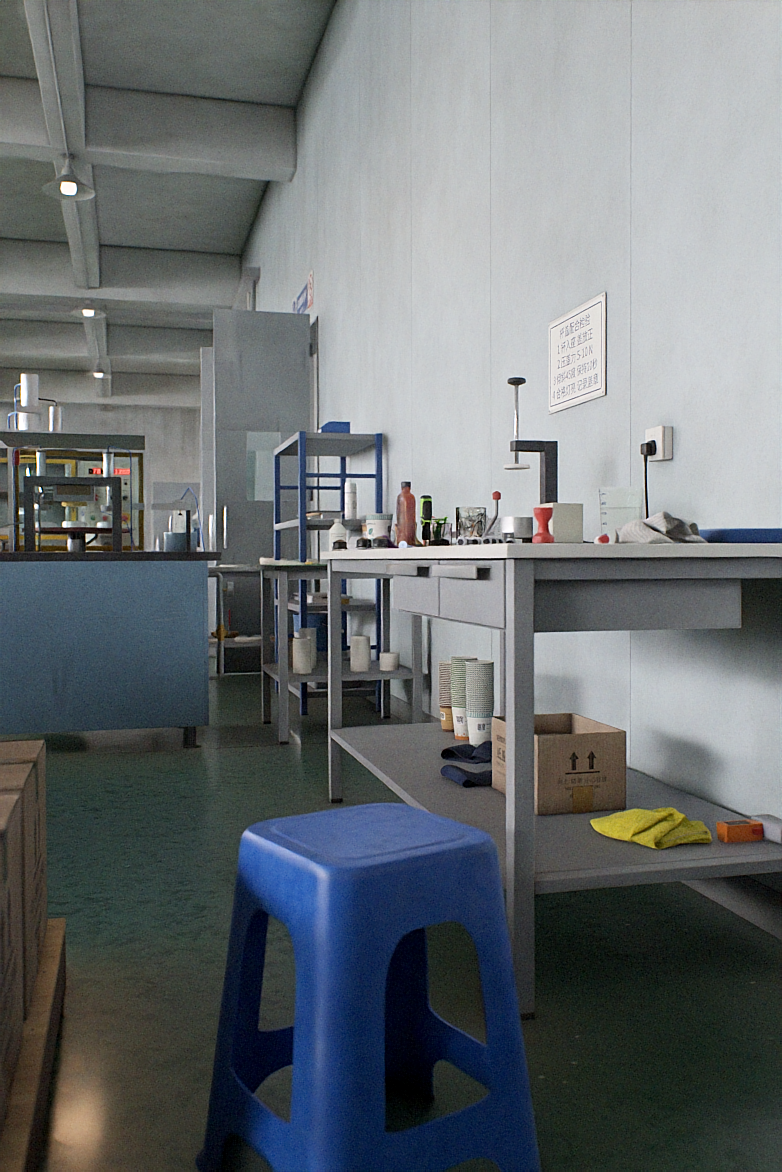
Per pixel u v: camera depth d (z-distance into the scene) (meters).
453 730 3.432
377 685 5.577
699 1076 1.646
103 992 1.974
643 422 2.810
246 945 1.449
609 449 3.010
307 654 4.771
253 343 7.434
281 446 6.074
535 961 2.118
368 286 5.976
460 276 4.333
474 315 4.164
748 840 2.098
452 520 4.472
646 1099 1.577
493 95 3.926
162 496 17.079
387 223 5.530
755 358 2.307
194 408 22.420
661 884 2.615
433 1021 1.542
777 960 2.119
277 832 1.378
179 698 4.487
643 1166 1.403
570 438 3.274
